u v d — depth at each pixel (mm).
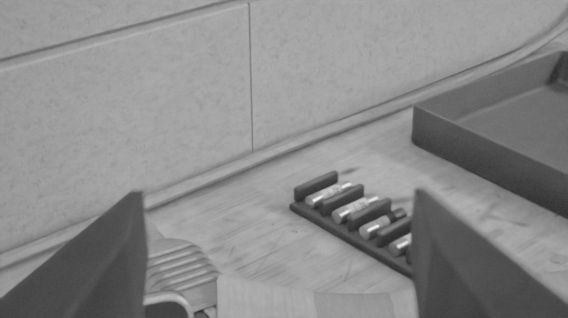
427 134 751
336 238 643
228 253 626
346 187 680
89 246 108
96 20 604
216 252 627
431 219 115
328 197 658
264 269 610
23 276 602
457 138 726
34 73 587
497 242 638
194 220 664
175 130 681
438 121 737
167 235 646
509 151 687
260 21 701
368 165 738
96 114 630
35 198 620
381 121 809
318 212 662
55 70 597
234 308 529
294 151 759
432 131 745
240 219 665
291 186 708
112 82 630
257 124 736
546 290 98
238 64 701
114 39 620
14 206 611
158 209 677
